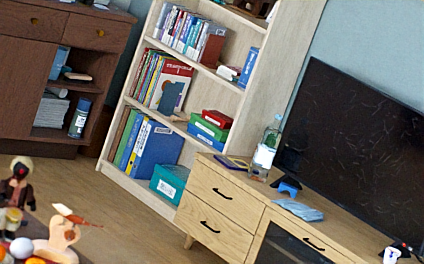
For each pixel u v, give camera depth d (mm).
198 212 5607
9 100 5949
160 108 6242
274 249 5472
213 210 5543
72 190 5969
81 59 6487
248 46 6129
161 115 6166
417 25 5462
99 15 6087
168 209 6015
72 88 6200
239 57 6165
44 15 5883
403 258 5167
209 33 6012
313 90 5491
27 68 5942
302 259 5254
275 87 5826
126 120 6322
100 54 6384
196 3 6381
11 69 5884
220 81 5847
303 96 5528
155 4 6205
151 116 6157
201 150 6296
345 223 5370
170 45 6176
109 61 6331
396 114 5171
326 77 5446
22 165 3878
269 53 5707
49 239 3929
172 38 6168
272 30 5660
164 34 6211
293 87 5909
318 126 5455
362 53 5659
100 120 6521
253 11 5932
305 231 5168
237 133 5783
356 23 5697
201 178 5611
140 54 6273
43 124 6362
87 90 6268
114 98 6817
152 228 5845
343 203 5325
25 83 5970
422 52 5432
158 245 5650
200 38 6032
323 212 5416
